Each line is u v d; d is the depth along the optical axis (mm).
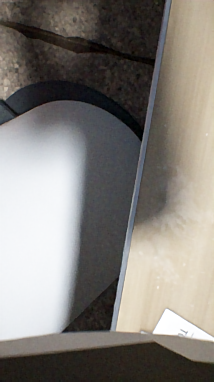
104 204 1161
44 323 1027
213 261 462
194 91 431
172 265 475
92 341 71
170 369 63
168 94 438
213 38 415
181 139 444
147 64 1272
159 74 437
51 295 1030
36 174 1090
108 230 1161
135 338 72
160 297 486
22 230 1007
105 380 57
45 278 1017
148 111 449
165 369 63
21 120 1243
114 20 1267
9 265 964
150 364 64
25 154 1118
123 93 1305
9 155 1104
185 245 466
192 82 429
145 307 494
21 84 1385
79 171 1150
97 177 1172
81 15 1289
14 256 977
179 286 478
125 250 487
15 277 967
